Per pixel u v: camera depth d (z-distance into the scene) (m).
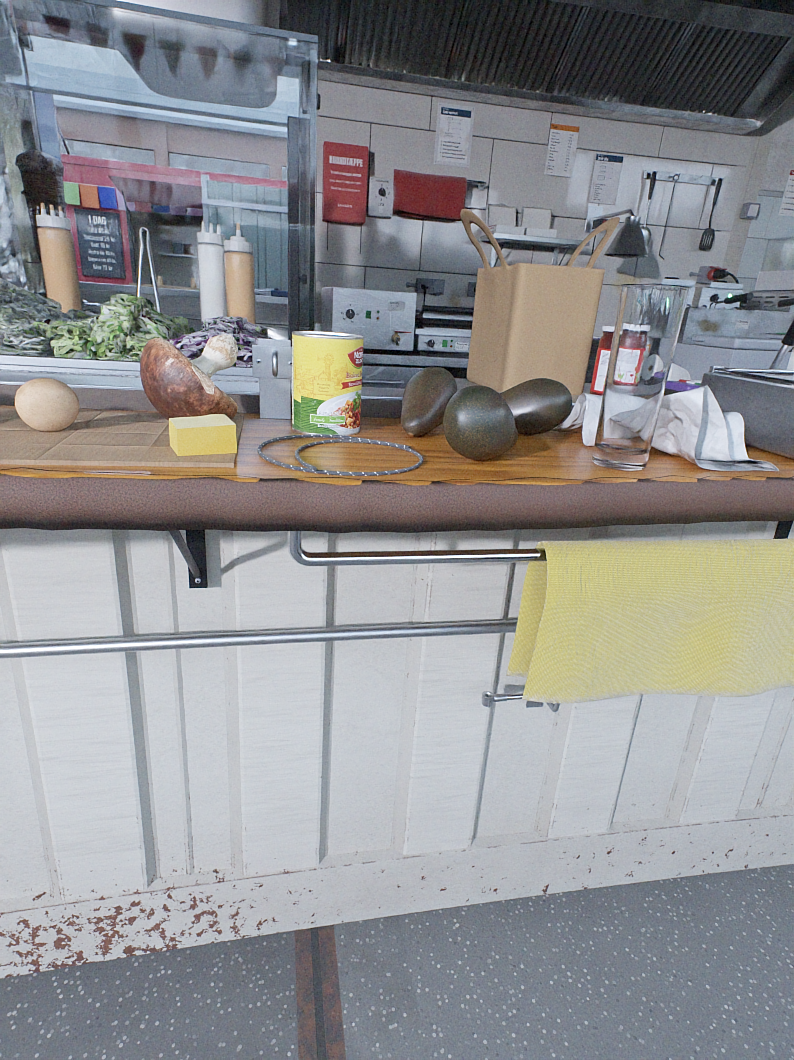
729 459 0.598
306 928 1.089
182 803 0.967
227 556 0.825
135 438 0.558
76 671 0.832
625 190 3.116
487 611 0.927
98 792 0.909
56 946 0.991
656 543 0.632
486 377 1.324
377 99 2.767
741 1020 1.005
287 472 0.499
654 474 0.572
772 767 1.206
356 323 2.433
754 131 3.137
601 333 3.364
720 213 3.253
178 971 1.013
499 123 2.896
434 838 1.079
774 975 1.076
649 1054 0.949
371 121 2.792
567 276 1.159
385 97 2.770
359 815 1.050
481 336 1.364
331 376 0.615
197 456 0.513
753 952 1.110
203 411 0.579
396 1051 0.927
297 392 0.633
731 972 1.074
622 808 1.171
